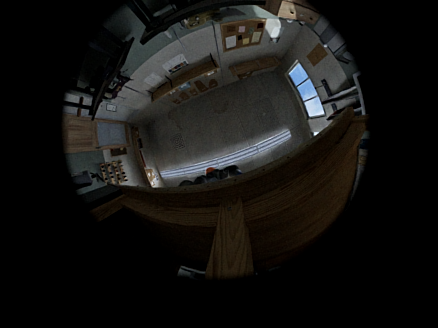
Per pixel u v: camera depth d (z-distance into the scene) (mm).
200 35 818
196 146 2533
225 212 183
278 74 2173
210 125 2503
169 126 2734
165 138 2737
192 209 243
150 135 2877
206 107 2557
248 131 2320
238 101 2415
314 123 1435
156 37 594
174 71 1326
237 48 1207
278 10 259
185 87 1619
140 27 364
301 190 140
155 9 264
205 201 254
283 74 1956
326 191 150
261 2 184
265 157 2186
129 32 334
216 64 1370
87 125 682
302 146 241
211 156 2442
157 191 305
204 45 1015
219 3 216
